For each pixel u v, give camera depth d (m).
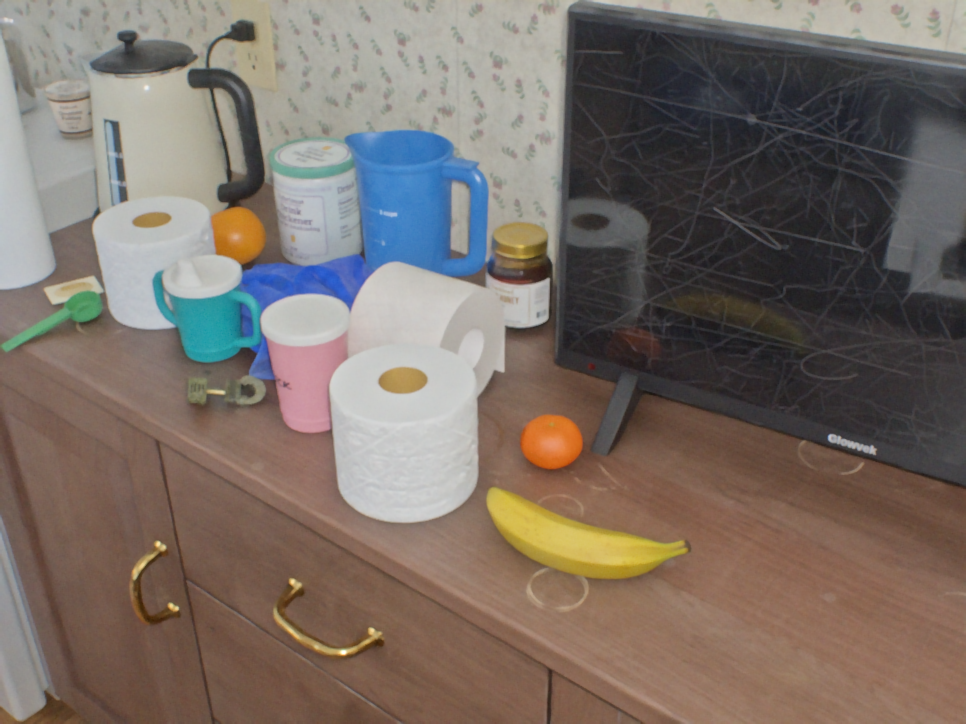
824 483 0.956
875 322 0.865
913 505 0.931
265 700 1.178
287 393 1.001
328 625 1.021
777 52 0.806
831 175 0.828
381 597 0.941
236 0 1.423
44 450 1.271
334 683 1.062
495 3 1.176
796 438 1.011
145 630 1.312
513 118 1.227
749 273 0.901
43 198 1.417
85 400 1.143
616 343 1.002
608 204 0.938
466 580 0.858
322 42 1.365
